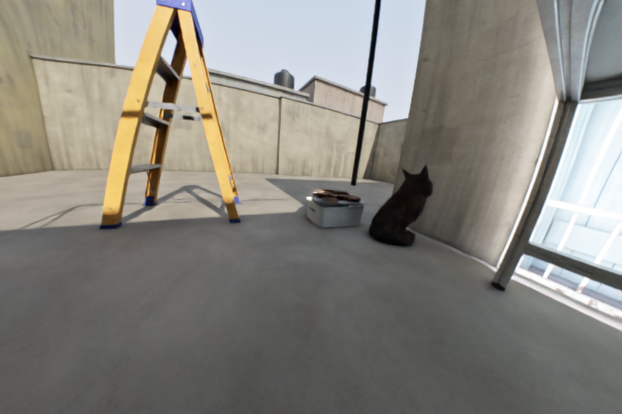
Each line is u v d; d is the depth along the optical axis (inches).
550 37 9.03
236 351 13.22
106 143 106.96
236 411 9.58
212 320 15.65
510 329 16.26
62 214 33.80
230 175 50.68
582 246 22.72
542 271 26.89
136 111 28.10
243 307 17.56
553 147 17.43
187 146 131.19
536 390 10.57
